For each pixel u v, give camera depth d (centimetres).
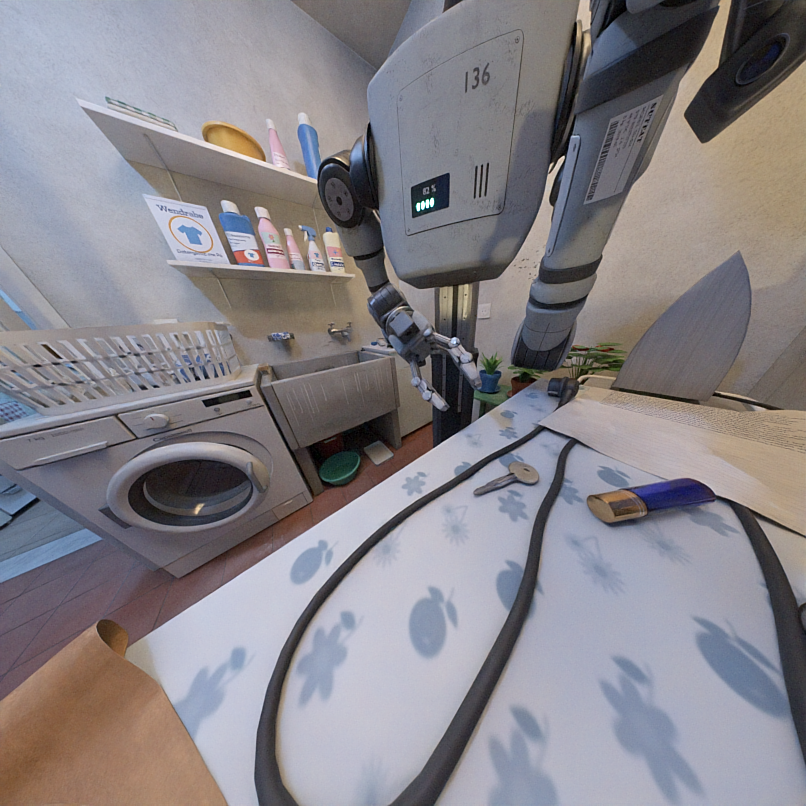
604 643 8.4
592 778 6.0
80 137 66.4
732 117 8.4
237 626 9.8
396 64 23.9
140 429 59.7
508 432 23.9
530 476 16.8
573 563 11.2
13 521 114.7
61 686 7.4
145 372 59.2
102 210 72.9
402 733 6.9
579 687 7.5
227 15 76.5
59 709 7.2
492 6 19.8
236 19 78.0
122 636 9.6
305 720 7.3
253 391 75.4
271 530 97.4
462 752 6.4
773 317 47.2
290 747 6.9
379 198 32.3
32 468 50.0
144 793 6.3
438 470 18.9
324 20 91.2
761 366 50.4
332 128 106.8
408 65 23.5
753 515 12.4
